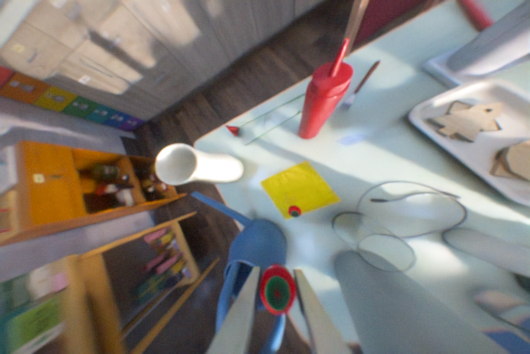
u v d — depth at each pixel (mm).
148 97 1170
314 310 71
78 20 658
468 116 212
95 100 1030
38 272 504
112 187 930
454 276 207
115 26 721
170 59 963
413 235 227
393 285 158
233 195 331
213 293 1086
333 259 256
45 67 765
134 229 1016
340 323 242
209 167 195
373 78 271
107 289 550
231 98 1254
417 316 122
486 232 203
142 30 773
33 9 587
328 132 284
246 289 87
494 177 204
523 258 144
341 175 268
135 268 886
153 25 771
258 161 323
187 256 922
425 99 243
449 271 210
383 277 171
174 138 1406
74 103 1058
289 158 302
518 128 203
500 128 205
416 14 898
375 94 267
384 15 381
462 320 122
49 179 595
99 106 1153
